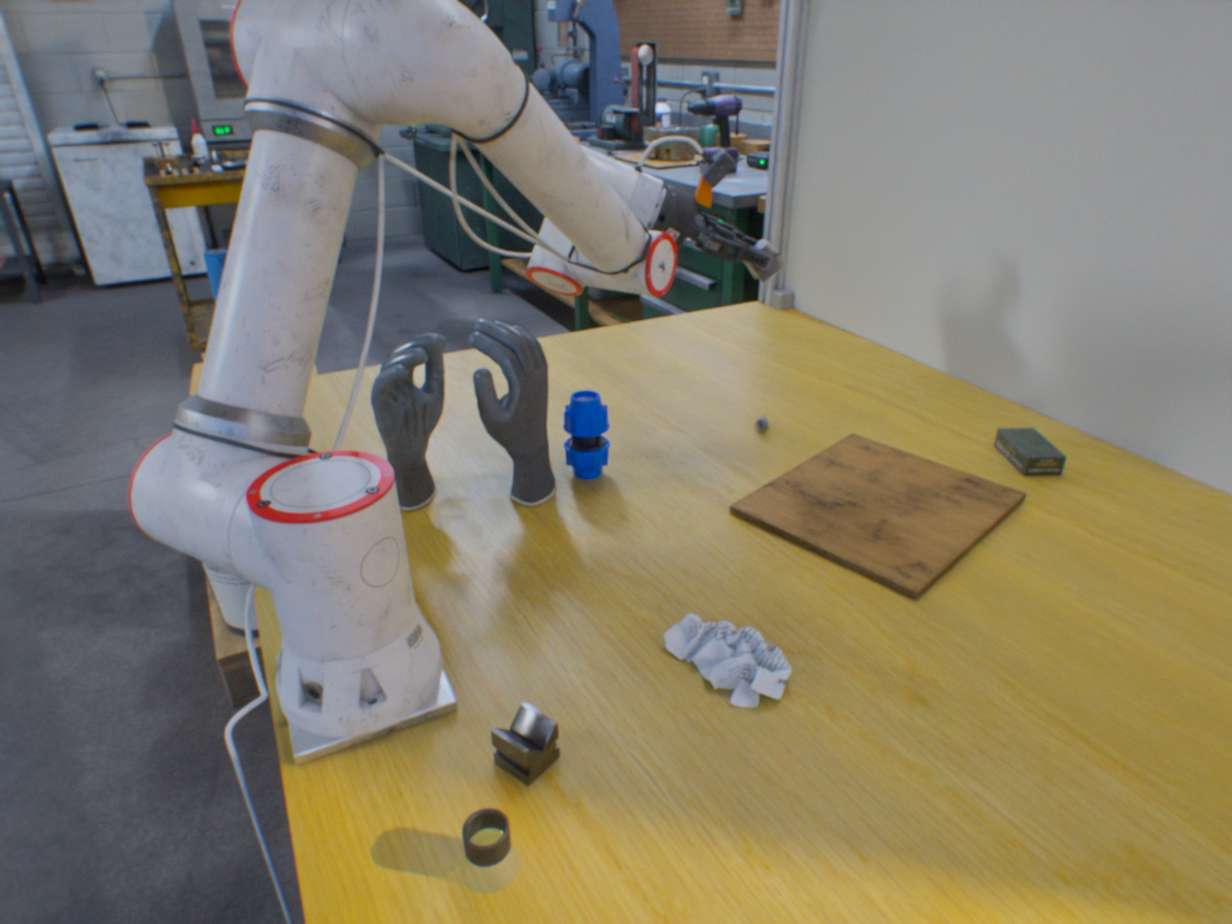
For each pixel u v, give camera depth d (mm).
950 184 1355
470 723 721
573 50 4354
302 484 654
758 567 929
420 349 934
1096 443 1202
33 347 3810
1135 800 644
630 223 921
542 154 756
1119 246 1125
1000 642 812
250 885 1381
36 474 2695
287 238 695
